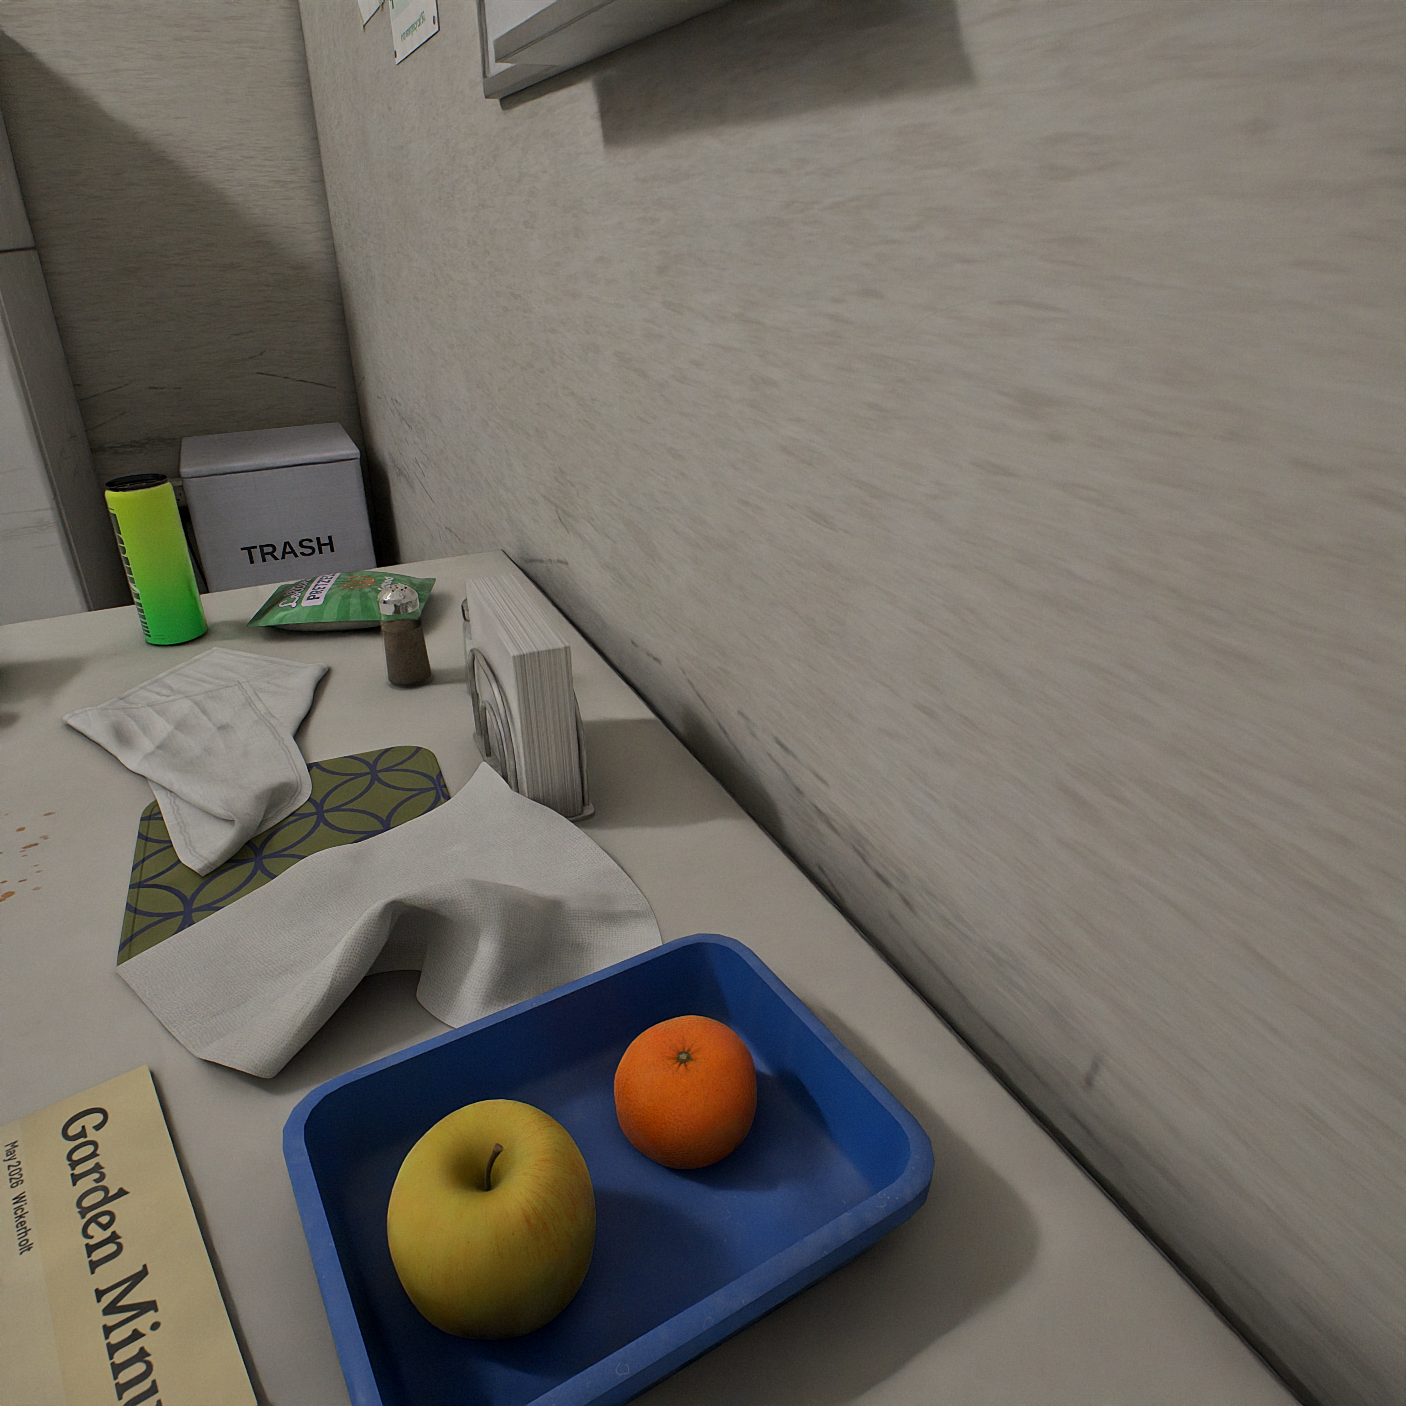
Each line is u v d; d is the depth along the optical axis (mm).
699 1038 408
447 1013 485
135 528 861
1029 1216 386
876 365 459
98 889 581
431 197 1236
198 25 1983
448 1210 317
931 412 429
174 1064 459
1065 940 419
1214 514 311
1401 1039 286
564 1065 450
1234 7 268
